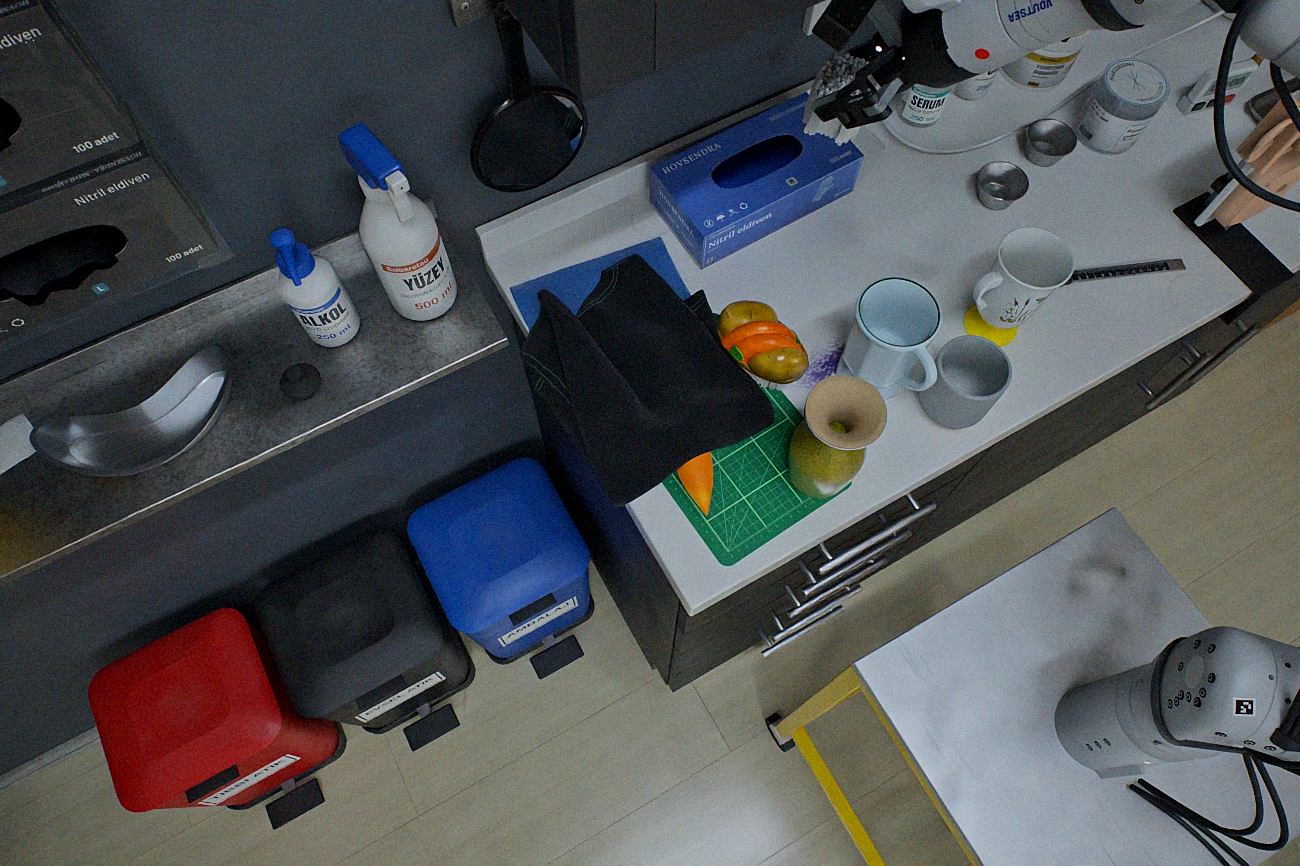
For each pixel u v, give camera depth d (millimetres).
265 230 908
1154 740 822
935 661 1029
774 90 1149
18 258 723
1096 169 1171
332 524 1514
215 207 853
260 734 1366
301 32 750
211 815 1668
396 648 1416
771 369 985
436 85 867
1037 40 661
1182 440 1995
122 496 871
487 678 1774
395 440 1390
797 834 1659
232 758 1356
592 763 1709
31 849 1643
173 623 1515
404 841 1651
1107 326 1071
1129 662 1030
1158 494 1941
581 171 1086
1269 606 1840
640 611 1483
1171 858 945
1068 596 1062
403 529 1678
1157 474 1961
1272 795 779
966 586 1855
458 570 1467
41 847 1645
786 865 1637
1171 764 984
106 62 688
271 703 1390
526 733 1731
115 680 1395
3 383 888
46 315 760
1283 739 693
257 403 913
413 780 1695
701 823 1666
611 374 1001
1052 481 1953
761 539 957
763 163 1136
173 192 724
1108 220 1137
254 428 901
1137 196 1153
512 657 1761
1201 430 2006
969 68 713
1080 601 1059
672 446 944
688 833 1659
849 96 808
